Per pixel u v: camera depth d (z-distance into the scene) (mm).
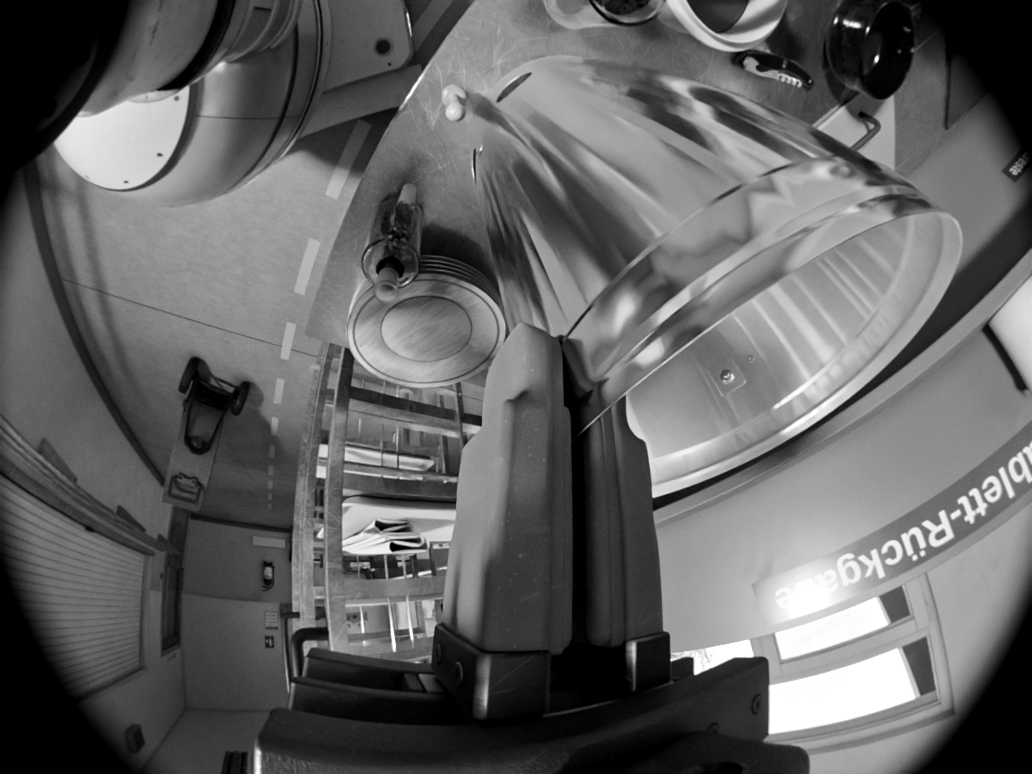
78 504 793
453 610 53
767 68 186
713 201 52
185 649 2200
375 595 376
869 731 493
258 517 3746
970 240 192
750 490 471
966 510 175
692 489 557
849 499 335
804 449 305
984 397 179
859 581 281
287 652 505
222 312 1126
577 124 95
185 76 111
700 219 52
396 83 599
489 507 53
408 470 899
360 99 605
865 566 282
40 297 426
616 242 68
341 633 298
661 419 214
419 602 1117
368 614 4524
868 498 311
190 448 1102
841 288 123
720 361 213
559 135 101
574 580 62
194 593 2777
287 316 1277
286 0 157
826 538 347
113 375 1088
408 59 524
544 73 149
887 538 268
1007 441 137
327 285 342
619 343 61
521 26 170
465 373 458
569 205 85
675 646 472
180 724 1263
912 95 156
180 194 284
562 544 52
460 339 418
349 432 2233
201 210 749
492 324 391
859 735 521
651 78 91
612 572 53
